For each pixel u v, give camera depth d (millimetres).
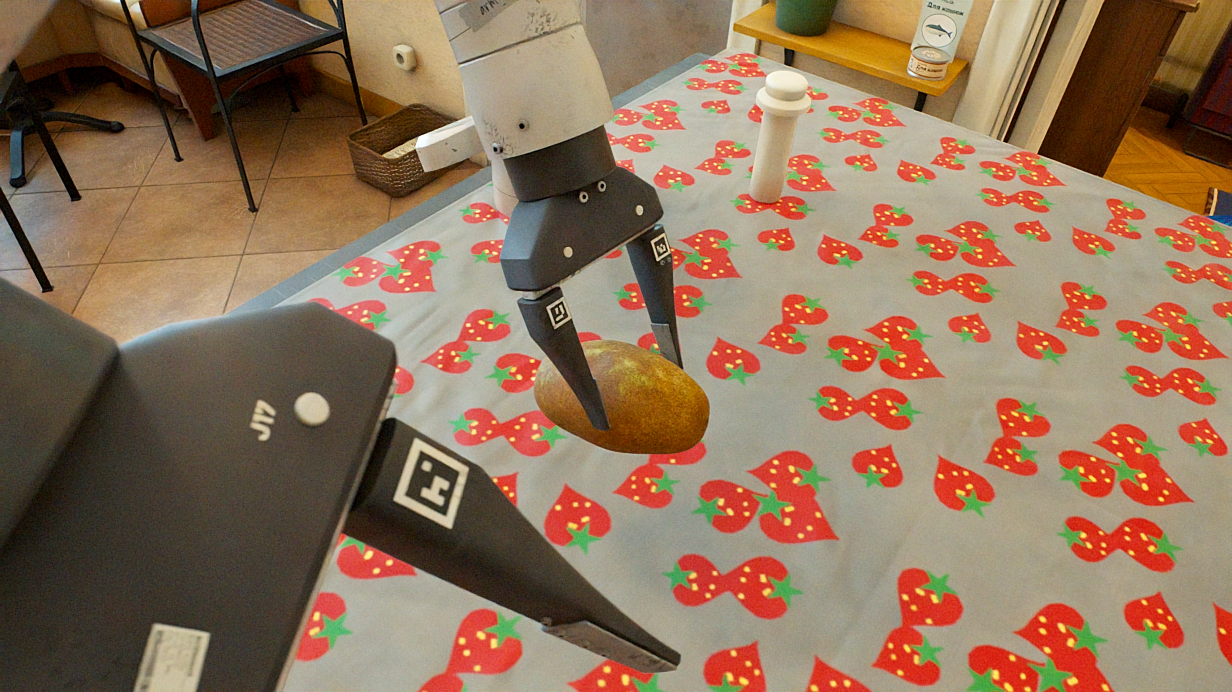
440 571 161
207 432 117
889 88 1677
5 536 87
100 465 105
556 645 525
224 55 2238
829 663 522
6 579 93
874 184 969
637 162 983
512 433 657
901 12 1572
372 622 530
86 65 2888
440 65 2539
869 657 526
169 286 2157
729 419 678
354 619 531
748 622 542
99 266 2210
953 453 659
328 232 2366
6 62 85
